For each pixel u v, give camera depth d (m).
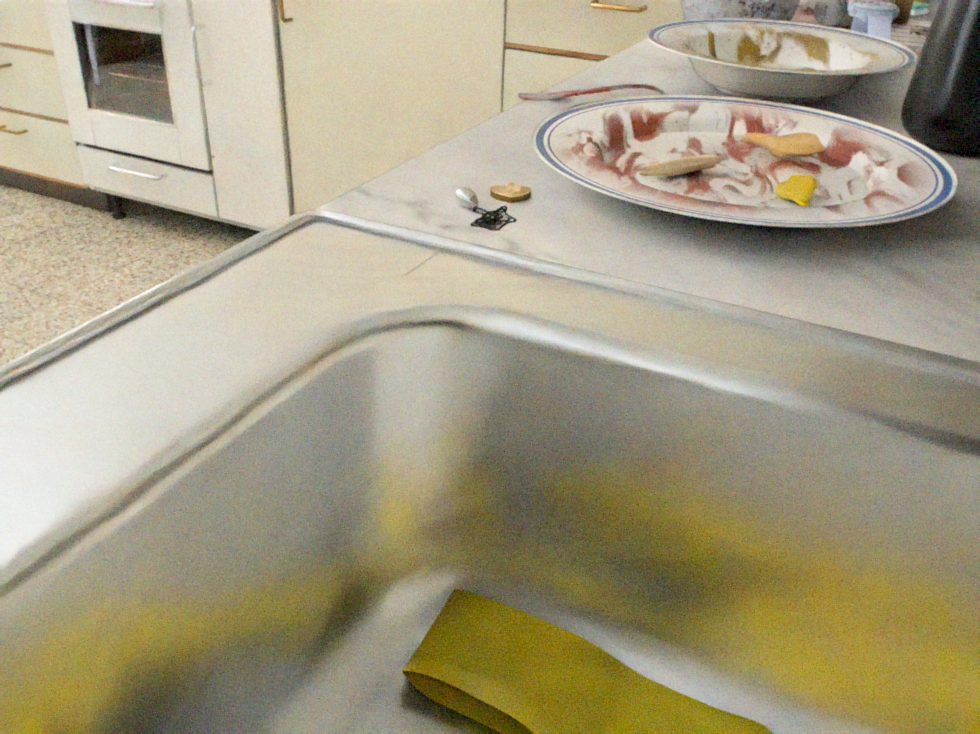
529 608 0.461
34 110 2.639
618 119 0.618
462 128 2.001
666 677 0.433
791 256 0.467
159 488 0.296
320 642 0.420
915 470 0.337
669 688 0.426
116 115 2.458
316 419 0.370
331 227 0.482
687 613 0.421
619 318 0.401
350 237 0.471
